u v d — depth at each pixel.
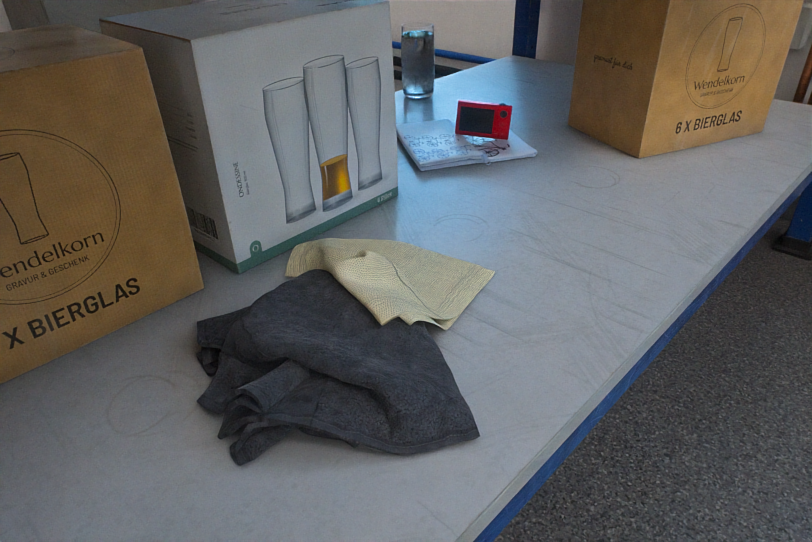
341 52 0.654
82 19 2.312
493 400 0.483
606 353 0.528
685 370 0.941
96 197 0.515
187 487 0.419
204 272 0.661
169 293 0.603
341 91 0.674
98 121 0.494
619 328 0.558
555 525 0.717
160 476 0.428
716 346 0.988
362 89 0.697
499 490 0.410
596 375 0.505
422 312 0.530
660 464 0.789
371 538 0.382
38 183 0.477
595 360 0.521
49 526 0.396
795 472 0.773
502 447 0.442
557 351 0.532
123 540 0.386
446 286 0.617
